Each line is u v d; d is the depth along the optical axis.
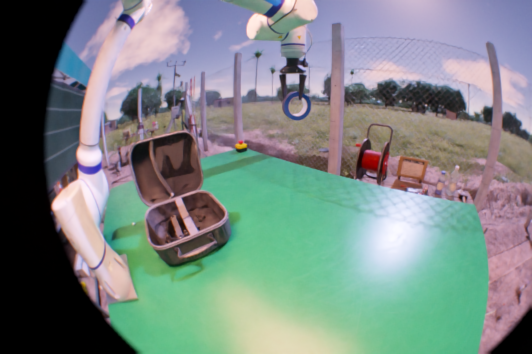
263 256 0.374
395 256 0.358
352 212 0.586
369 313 0.196
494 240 0.692
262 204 0.620
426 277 0.249
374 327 0.151
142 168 0.344
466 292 0.112
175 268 0.227
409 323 0.127
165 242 0.285
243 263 0.336
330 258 0.380
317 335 0.150
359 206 0.621
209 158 1.075
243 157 1.133
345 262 0.364
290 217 0.556
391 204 0.617
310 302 0.243
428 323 0.096
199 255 0.261
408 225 0.478
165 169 0.394
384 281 0.282
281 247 0.415
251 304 0.216
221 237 0.363
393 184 1.332
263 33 0.446
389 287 0.259
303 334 0.152
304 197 0.688
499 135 0.815
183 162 0.454
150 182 0.375
